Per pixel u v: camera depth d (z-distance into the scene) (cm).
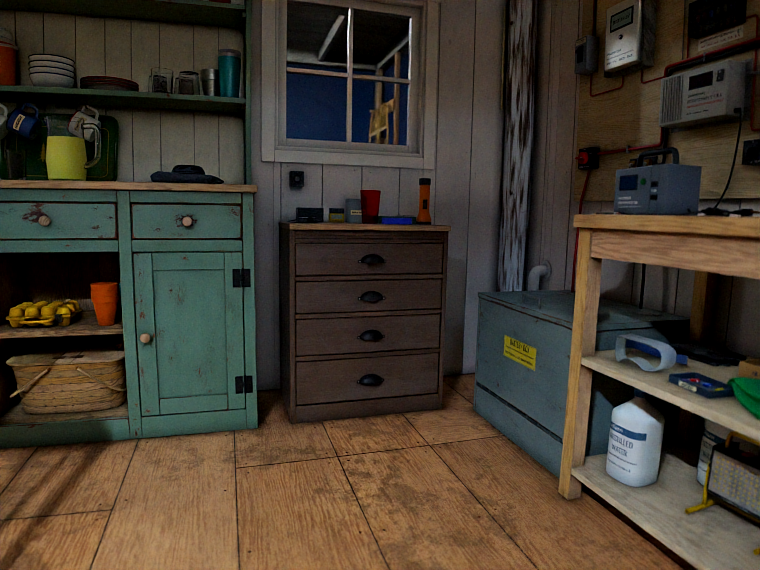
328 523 126.1
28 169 178.3
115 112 188.7
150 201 161.1
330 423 188.2
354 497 138.4
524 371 167.5
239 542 117.2
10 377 172.1
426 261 193.8
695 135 148.1
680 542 103.2
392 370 195.8
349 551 115.3
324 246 181.2
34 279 188.0
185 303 169.3
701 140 146.2
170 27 190.2
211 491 139.0
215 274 171.0
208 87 189.3
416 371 198.9
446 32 224.5
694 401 100.0
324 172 217.0
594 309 131.5
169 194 162.5
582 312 131.5
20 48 175.8
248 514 128.8
